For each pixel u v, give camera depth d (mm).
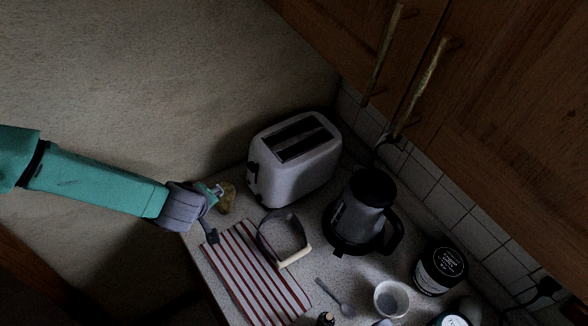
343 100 1197
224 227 1021
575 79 360
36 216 838
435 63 431
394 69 543
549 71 375
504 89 422
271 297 921
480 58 428
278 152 972
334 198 1131
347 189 918
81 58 640
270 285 938
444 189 986
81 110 712
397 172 1116
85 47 631
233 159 1135
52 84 644
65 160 511
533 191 443
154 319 1660
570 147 387
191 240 986
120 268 1205
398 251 1051
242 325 874
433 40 470
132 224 1072
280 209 1081
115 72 697
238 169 1148
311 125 1088
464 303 929
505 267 919
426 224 1077
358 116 1165
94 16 604
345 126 1230
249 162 967
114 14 620
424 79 451
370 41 571
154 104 805
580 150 381
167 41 714
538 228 451
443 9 442
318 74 1077
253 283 936
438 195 1013
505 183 465
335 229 1005
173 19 689
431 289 943
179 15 690
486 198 498
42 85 636
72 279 1093
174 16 686
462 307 927
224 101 927
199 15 715
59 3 565
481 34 416
